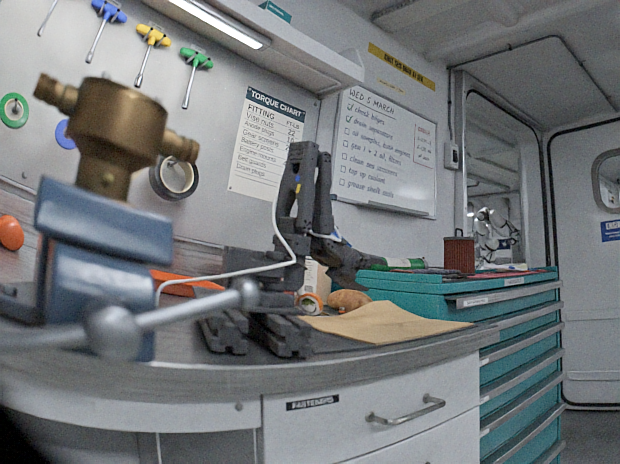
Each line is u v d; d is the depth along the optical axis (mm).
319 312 637
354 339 458
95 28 668
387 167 1401
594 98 2365
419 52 1811
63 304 117
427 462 414
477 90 2180
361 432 365
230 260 419
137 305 157
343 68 1102
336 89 1196
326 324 534
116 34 713
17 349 70
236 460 262
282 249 494
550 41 1792
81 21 650
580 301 2071
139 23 772
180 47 872
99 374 156
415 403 460
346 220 1170
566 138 2649
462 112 1893
